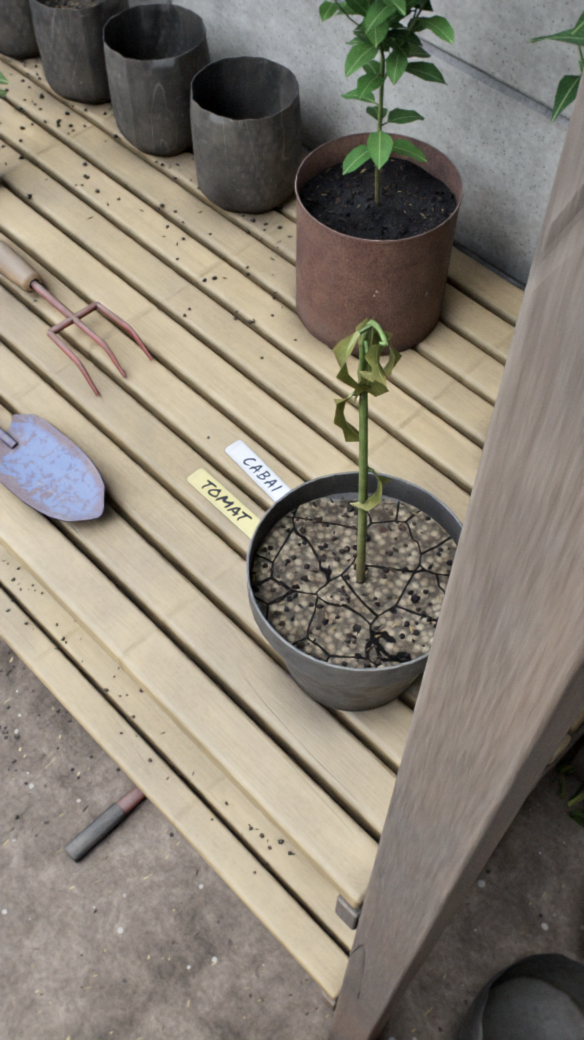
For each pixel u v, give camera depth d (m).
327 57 1.122
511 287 1.088
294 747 0.804
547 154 0.978
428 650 0.721
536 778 0.469
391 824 0.539
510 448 0.257
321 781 0.801
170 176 1.206
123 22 1.168
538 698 0.328
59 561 0.899
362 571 0.736
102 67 1.222
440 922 0.654
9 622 1.393
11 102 1.287
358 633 0.730
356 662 0.716
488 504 0.280
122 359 1.033
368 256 0.921
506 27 0.924
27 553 0.904
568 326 0.215
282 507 0.775
